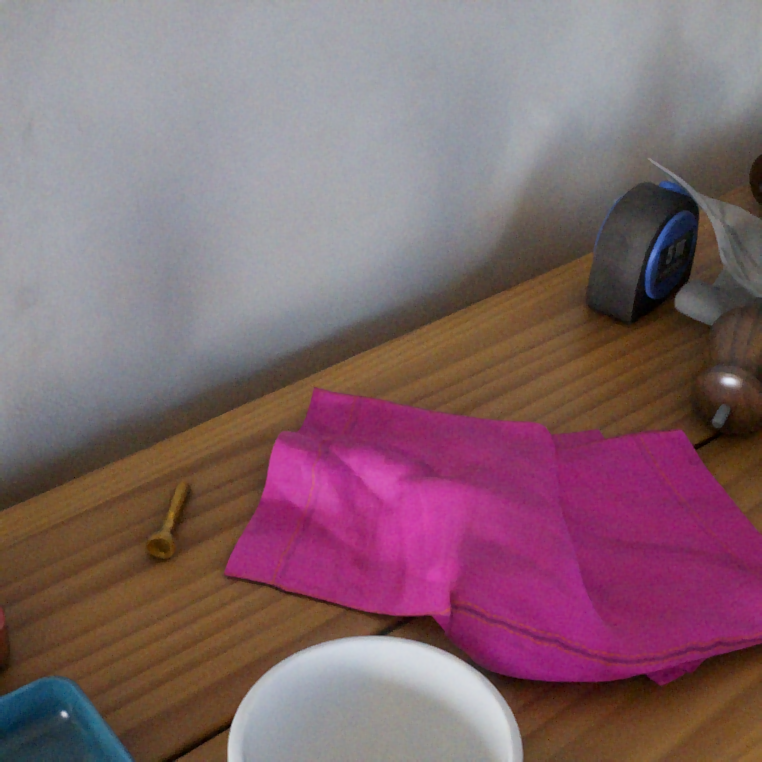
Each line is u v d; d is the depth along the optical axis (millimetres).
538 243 868
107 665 548
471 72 752
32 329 634
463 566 556
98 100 600
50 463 680
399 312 808
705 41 887
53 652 553
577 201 875
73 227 623
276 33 649
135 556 602
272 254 715
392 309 802
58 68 580
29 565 594
